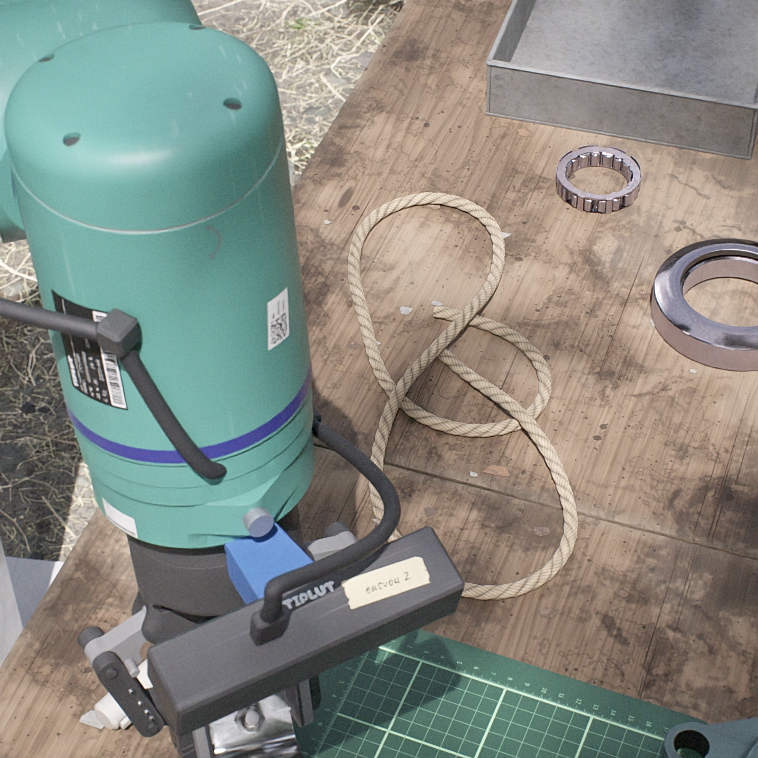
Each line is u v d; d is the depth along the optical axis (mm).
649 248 1284
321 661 712
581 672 1034
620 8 1484
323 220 1310
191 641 699
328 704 1018
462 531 1107
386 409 1161
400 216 1312
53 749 1004
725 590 1073
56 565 2166
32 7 765
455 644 1045
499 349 1216
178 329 667
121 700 818
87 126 634
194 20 794
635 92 1338
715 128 1340
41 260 672
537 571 1077
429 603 719
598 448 1153
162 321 664
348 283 1264
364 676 1031
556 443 1156
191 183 631
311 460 767
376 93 1415
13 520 2232
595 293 1253
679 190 1328
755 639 1048
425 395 1188
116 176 625
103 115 639
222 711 704
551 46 1449
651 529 1108
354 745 999
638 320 1234
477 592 1065
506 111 1385
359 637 711
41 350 2438
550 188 1332
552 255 1281
